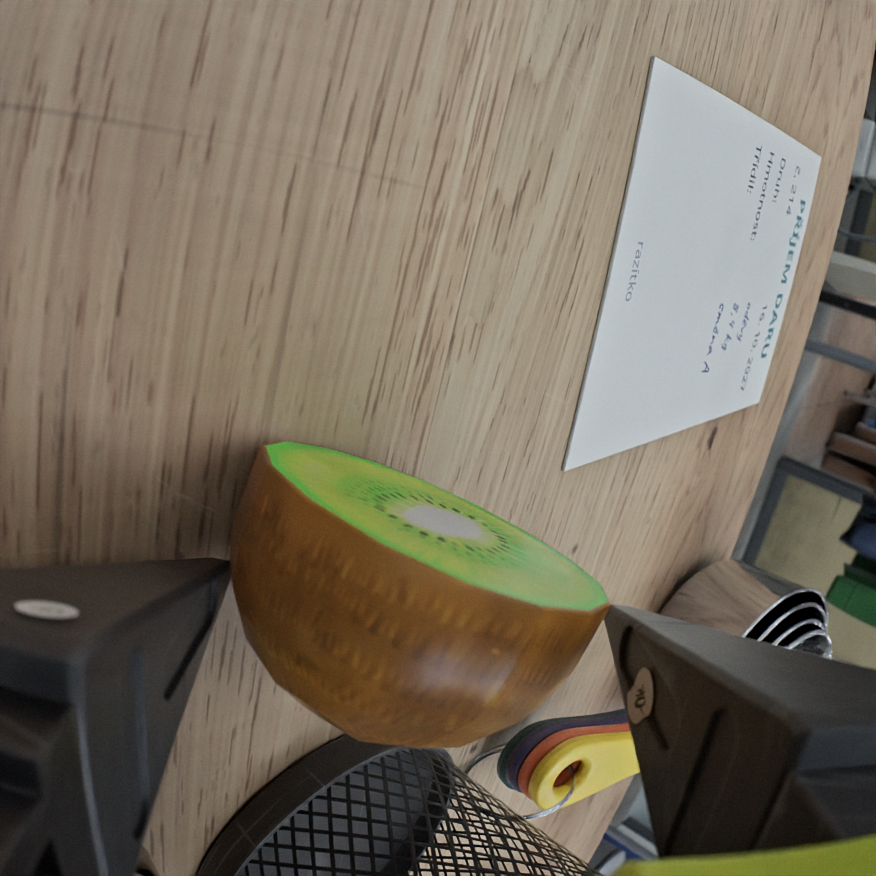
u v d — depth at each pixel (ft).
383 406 0.437
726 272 0.732
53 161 0.251
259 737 0.462
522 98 0.427
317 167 0.343
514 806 0.876
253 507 0.313
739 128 0.648
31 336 0.271
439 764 0.625
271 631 0.294
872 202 11.072
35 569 0.257
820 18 0.734
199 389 0.340
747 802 0.200
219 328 0.336
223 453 0.364
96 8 0.237
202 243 0.314
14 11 0.214
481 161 0.422
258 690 0.445
